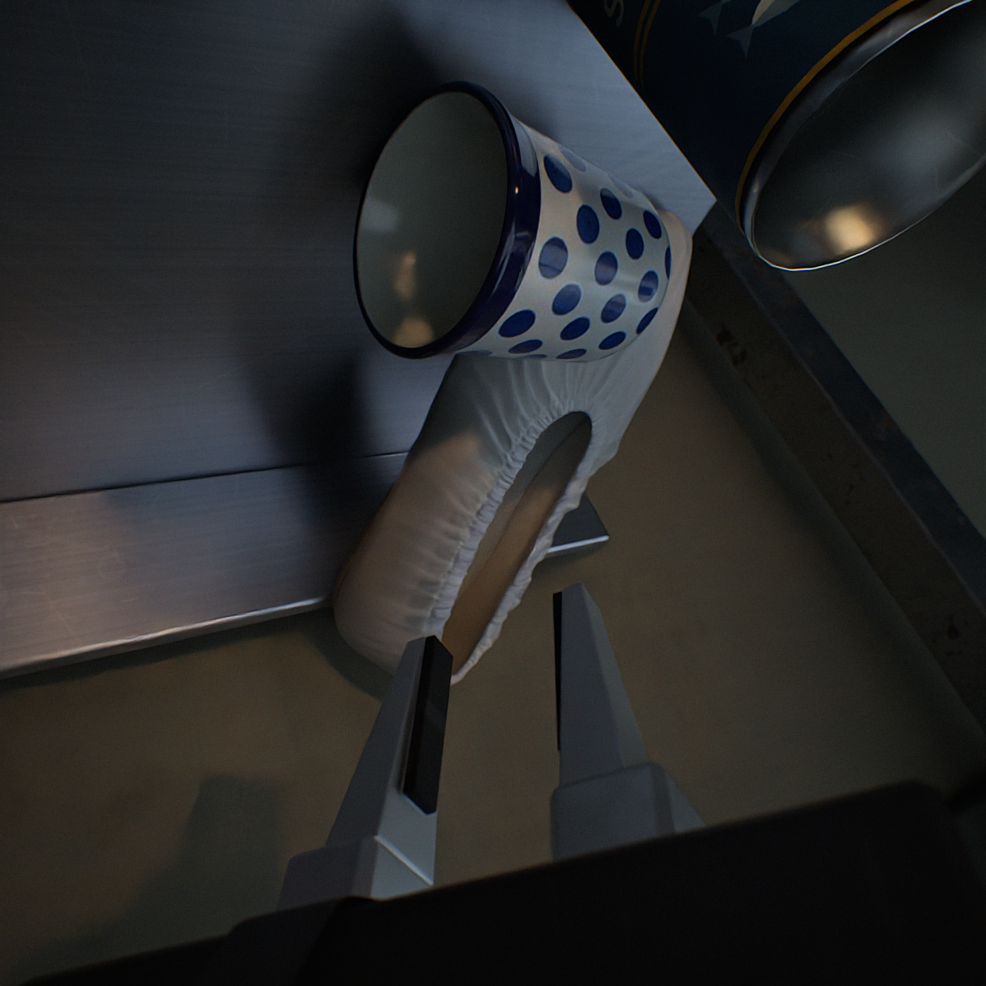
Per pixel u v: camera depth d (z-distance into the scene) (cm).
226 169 25.0
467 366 32.5
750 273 60.8
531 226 22.1
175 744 36.1
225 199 26.0
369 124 25.6
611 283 25.2
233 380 33.8
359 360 35.7
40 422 31.6
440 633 34.9
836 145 23.0
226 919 33.1
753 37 17.2
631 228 25.4
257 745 37.3
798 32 16.4
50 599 33.2
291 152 25.4
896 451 54.2
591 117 28.8
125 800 34.2
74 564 34.4
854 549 60.1
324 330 33.1
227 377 33.4
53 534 34.8
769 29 16.9
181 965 8.6
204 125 23.5
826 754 48.5
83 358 29.6
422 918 7.6
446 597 34.5
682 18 18.7
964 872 5.8
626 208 25.4
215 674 38.5
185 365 31.9
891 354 78.4
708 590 52.6
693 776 44.5
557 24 25.0
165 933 32.1
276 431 38.1
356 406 38.8
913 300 86.6
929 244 96.5
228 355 32.3
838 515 55.7
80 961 30.6
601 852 7.3
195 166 24.6
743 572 54.7
